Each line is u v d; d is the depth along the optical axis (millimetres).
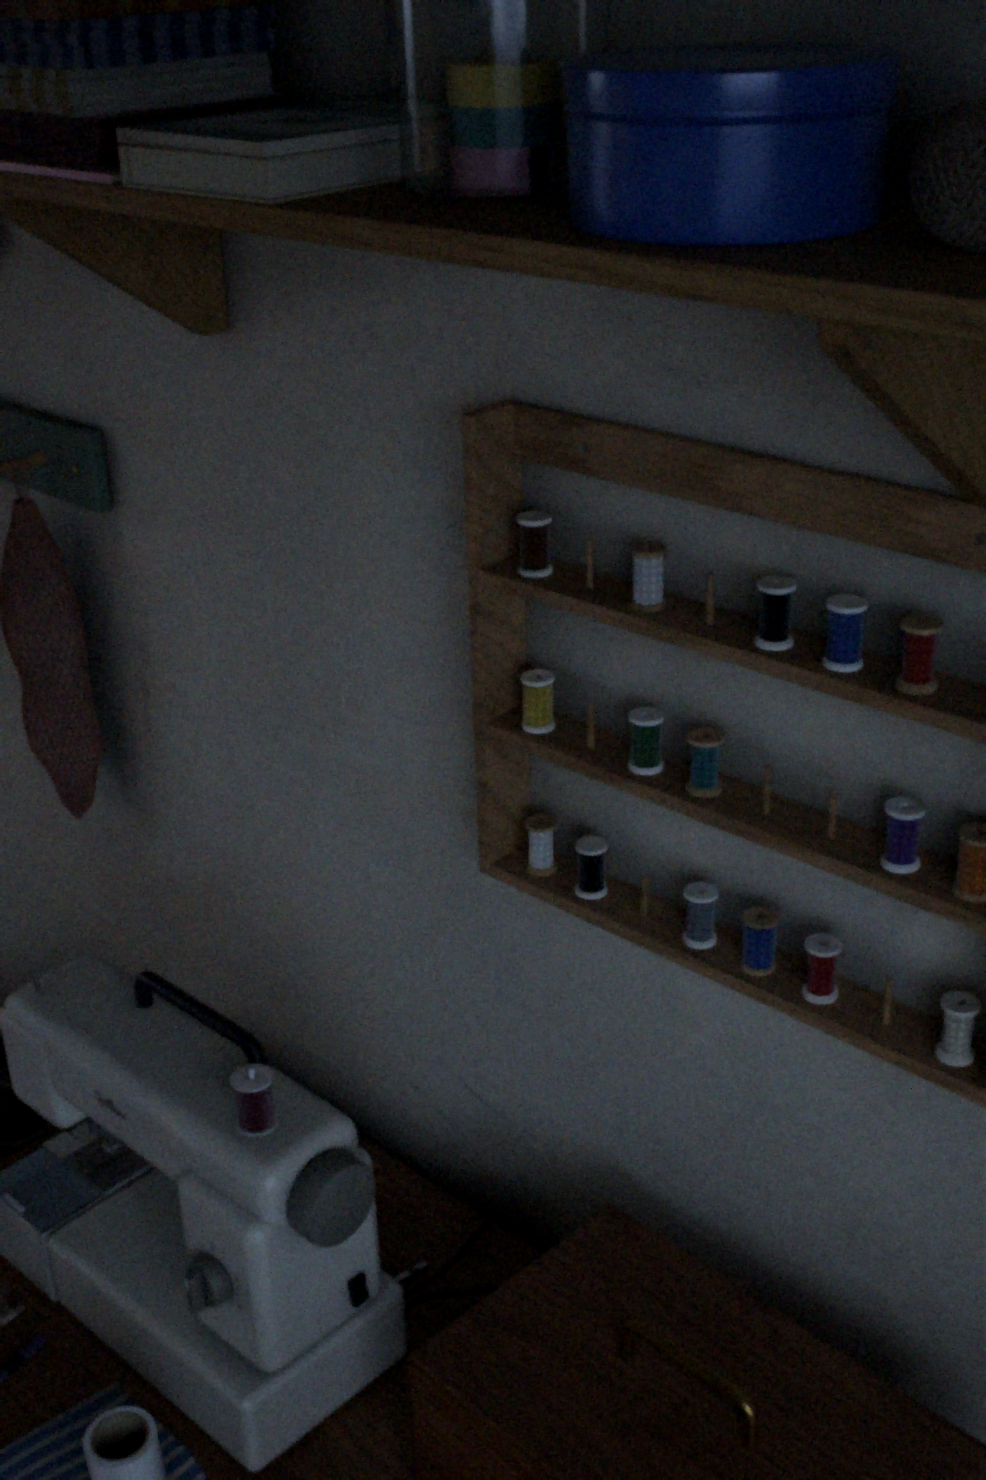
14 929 2140
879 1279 1248
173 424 1504
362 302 1273
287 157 981
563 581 1183
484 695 1258
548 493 1206
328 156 1007
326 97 1224
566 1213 1502
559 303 1136
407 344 1255
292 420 1383
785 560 1078
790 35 947
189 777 1700
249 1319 1242
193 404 1472
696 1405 1149
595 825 1294
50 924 2059
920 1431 1124
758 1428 1110
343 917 1590
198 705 1640
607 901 1267
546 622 1254
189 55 1146
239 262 1360
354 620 1418
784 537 1072
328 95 1222
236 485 1469
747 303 767
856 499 1014
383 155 1040
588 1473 1102
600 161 827
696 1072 1312
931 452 876
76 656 1693
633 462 1129
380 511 1344
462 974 1487
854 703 1079
